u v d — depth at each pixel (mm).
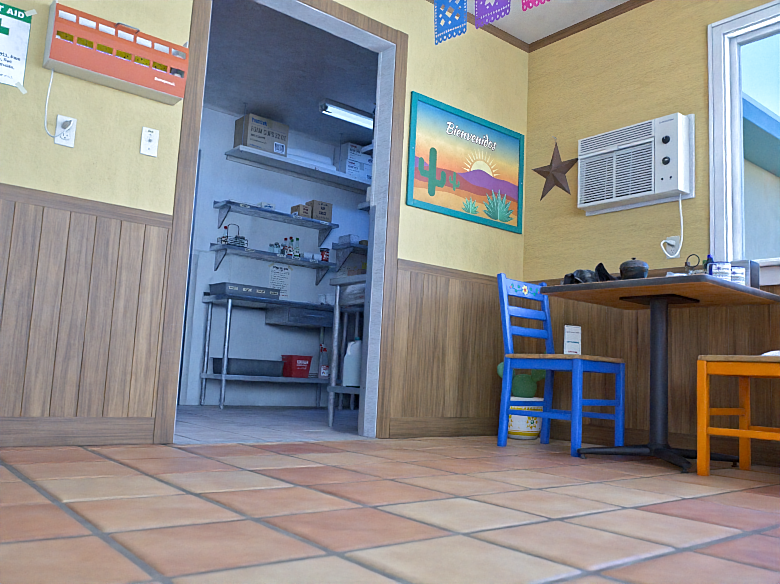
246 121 5663
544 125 4223
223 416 4390
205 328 5552
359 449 2898
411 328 3611
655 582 1122
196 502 1596
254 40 4529
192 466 2159
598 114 3917
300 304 5563
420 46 3786
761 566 1269
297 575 1067
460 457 2794
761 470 2814
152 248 2756
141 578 1017
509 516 1619
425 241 3718
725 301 3006
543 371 3829
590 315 3801
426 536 1381
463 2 3650
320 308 5686
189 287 5485
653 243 3554
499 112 4177
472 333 3902
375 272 3571
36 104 2514
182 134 2864
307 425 4018
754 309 3115
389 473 2227
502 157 4154
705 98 3420
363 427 3494
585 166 3831
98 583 980
